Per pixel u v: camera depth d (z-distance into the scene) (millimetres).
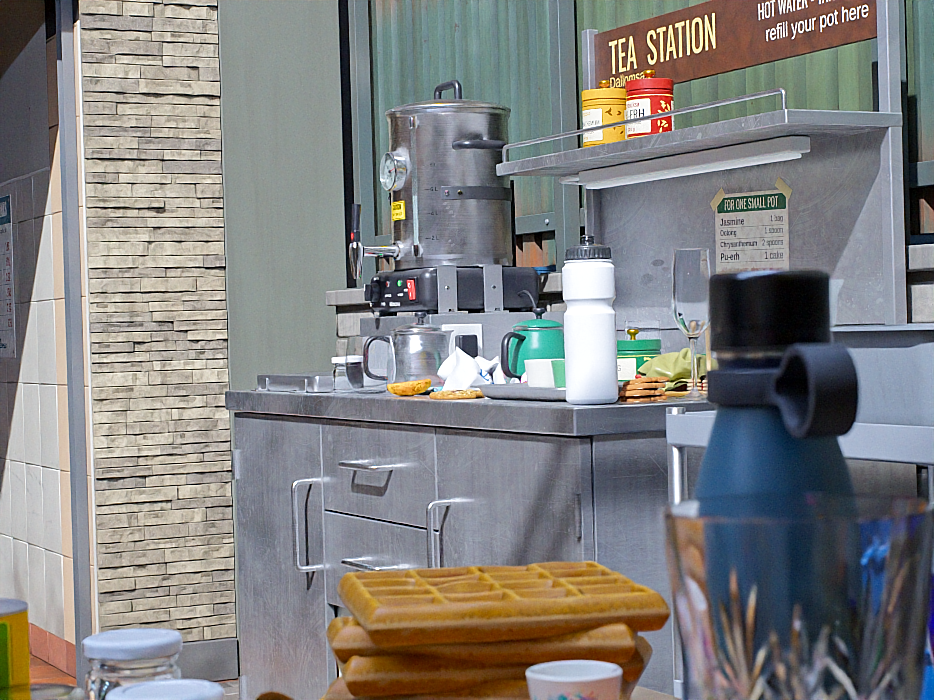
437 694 1039
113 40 5307
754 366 679
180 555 5392
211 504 5430
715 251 3312
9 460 6169
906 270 2935
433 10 4659
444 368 3177
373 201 4967
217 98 5450
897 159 2871
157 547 5360
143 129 5345
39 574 5865
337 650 1043
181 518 5390
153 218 5354
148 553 5348
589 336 2639
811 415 637
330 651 3443
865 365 2227
